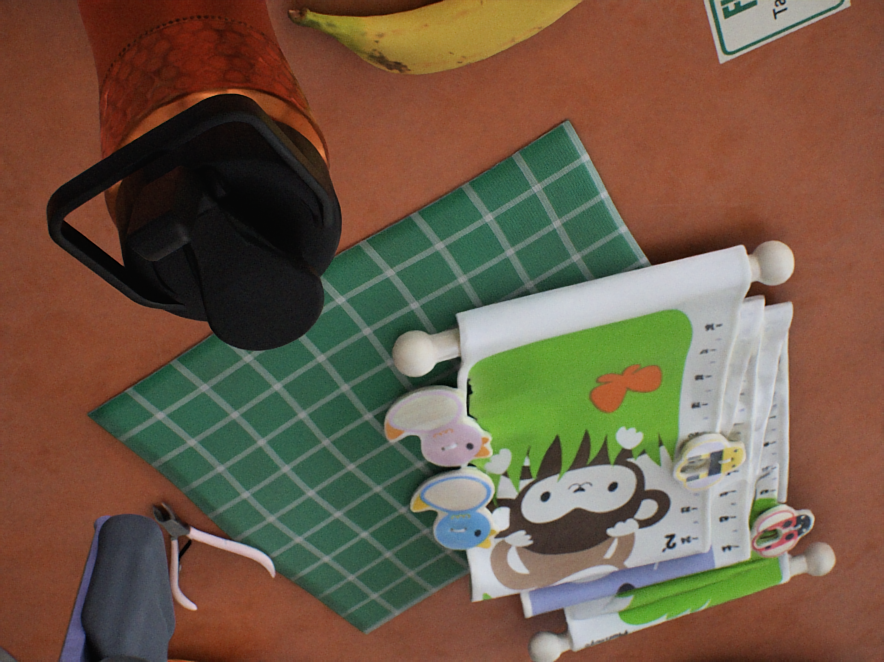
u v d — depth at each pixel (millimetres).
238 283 445
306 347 815
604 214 806
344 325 812
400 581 986
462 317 815
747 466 982
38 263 729
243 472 871
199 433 839
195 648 980
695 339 871
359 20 672
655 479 968
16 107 665
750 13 739
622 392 899
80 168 697
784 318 883
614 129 769
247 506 893
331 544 939
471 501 924
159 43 481
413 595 1001
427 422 867
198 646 979
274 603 968
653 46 738
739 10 736
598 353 858
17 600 899
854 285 906
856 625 1203
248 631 982
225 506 887
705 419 932
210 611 957
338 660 1033
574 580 1016
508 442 903
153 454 841
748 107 783
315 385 838
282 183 446
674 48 743
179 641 970
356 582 974
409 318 822
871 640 1229
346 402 854
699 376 905
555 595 1013
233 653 995
